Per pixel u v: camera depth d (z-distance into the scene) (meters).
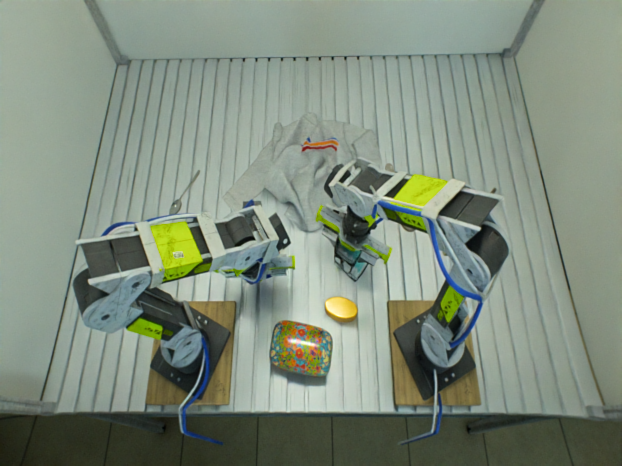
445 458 1.544
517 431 1.572
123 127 1.212
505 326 0.975
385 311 0.995
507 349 0.956
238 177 1.142
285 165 1.117
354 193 0.741
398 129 1.186
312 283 1.025
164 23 1.201
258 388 0.938
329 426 1.594
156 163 1.164
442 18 1.182
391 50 1.272
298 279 1.030
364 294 1.012
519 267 1.027
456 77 1.249
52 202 0.980
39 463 1.581
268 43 1.254
